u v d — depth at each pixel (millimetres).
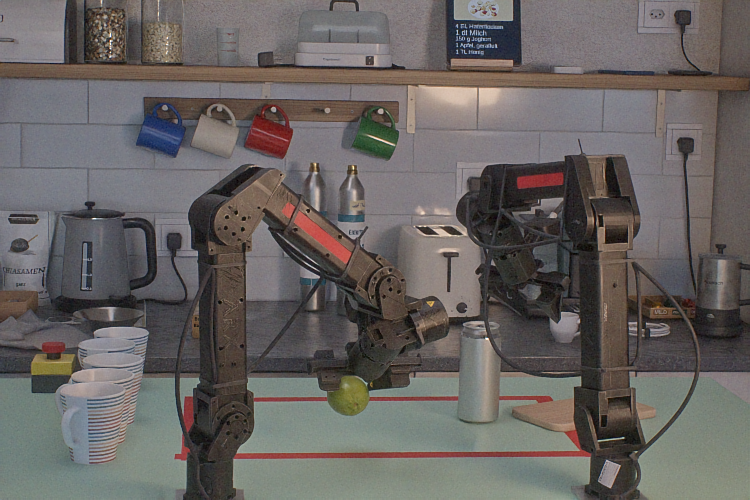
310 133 3475
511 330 3217
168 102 3419
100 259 3296
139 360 2358
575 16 3507
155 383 2623
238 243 1871
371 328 2021
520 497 2009
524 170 2117
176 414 2411
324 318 3309
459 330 3204
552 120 3528
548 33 3506
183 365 2885
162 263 3482
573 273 3340
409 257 3289
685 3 3519
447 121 3503
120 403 2124
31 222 3372
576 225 1972
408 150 3504
